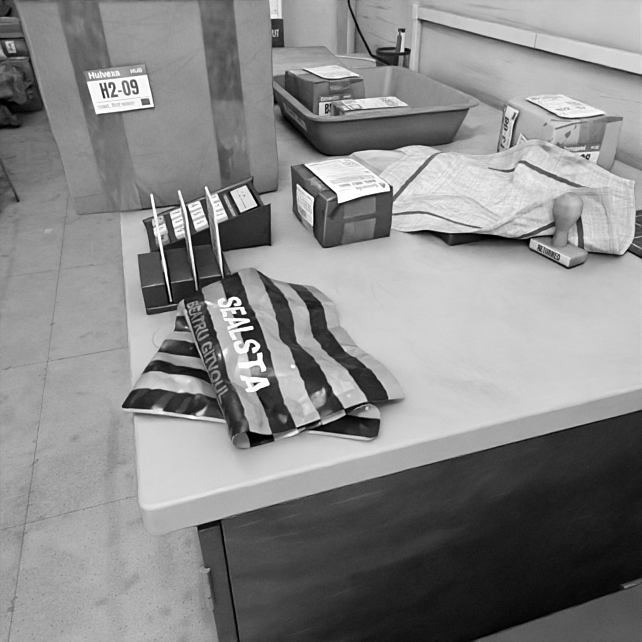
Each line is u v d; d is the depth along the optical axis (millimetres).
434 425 458
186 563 1180
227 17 725
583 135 852
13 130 3789
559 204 652
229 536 437
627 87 970
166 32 710
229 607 494
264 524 442
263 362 482
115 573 1164
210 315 520
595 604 546
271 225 777
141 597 1121
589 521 597
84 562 1185
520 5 1189
